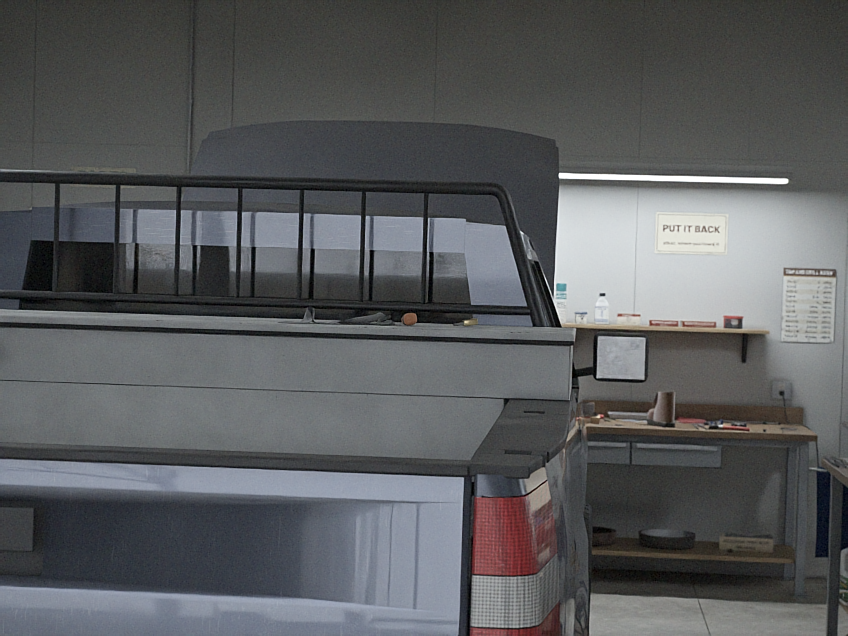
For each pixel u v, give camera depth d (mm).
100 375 4304
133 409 4298
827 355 10443
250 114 10729
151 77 10780
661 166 10009
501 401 4216
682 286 10512
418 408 4234
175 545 2772
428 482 2739
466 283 7144
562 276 10576
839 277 10427
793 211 10444
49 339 4314
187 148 10768
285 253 7308
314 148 7790
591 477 10585
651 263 10526
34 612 2788
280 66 10706
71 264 14837
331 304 4746
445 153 7725
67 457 2772
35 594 2793
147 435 4296
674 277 10515
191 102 10730
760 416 10458
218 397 4278
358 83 10664
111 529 2781
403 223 4831
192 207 4928
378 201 7510
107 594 2783
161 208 4925
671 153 10502
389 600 2742
